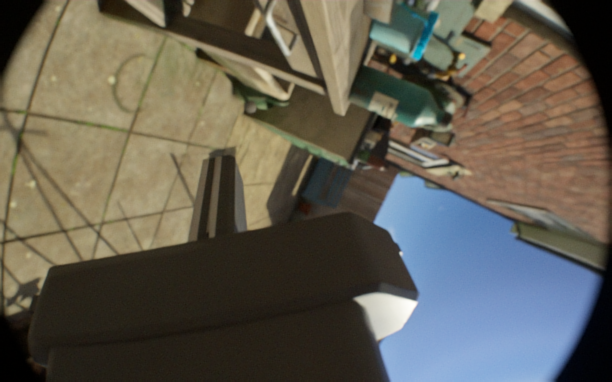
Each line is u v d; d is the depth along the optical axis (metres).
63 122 0.842
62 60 0.743
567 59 0.772
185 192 1.791
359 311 0.062
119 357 0.057
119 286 0.067
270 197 3.939
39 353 0.061
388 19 0.389
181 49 1.203
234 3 0.793
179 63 1.234
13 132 0.689
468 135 2.115
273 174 3.551
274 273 0.066
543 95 1.075
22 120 0.704
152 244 1.688
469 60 1.108
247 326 0.061
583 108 0.967
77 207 1.042
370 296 0.064
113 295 0.065
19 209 0.799
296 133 1.980
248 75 1.127
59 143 0.860
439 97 1.366
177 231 1.913
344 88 0.548
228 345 0.058
